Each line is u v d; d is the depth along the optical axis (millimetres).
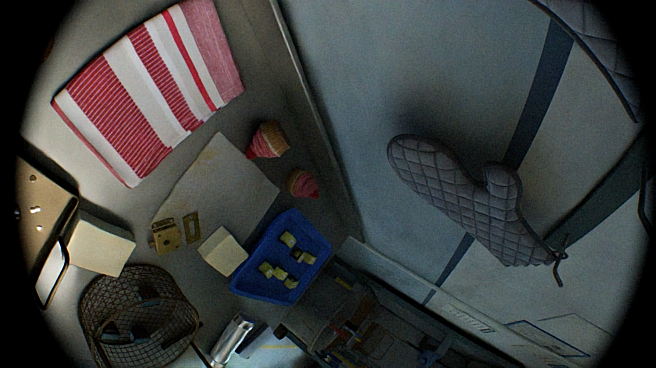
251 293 634
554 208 305
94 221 272
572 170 242
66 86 188
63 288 259
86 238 257
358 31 308
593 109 176
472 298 853
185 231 427
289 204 654
